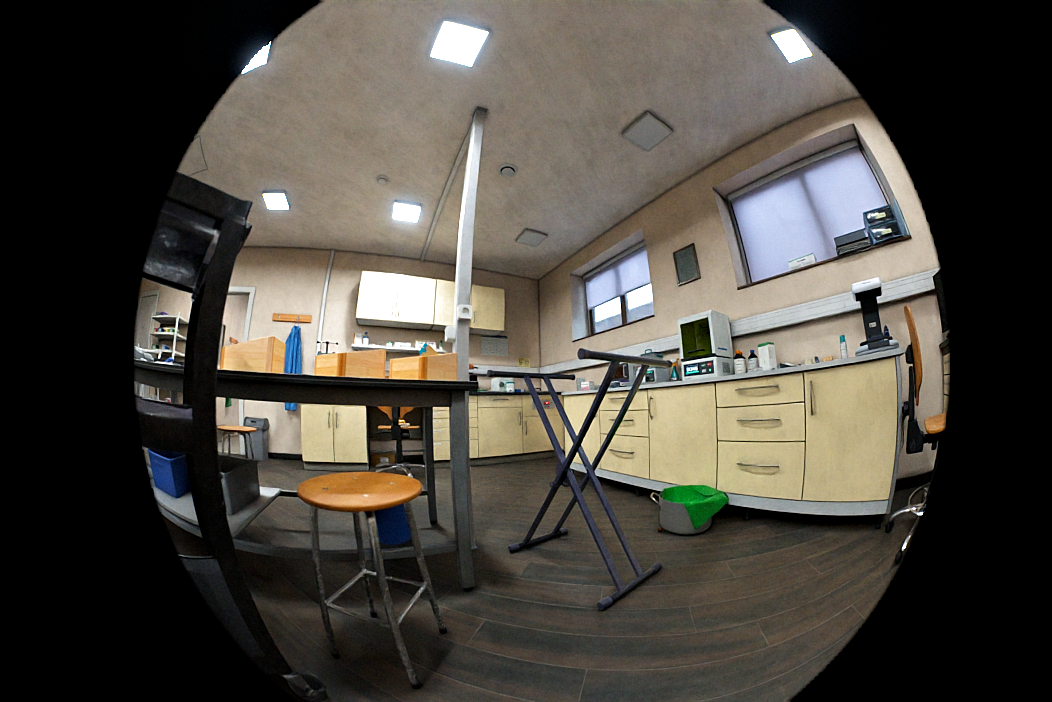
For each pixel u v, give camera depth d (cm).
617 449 226.2
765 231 191.5
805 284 149.4
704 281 226.9
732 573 85.4
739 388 140.6
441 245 360.2
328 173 196.2
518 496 221.7
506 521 169.6
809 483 99.9
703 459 159.3
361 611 68.0
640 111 166.9
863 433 77.7
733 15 61.5
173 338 170.1
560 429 400.5
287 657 29.5
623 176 243.1
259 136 117.4
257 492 94.1
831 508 85.9
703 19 76.2
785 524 109.5
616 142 201.6
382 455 310.7
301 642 40.0
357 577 63.5
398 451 263.1
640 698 38.7
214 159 99.9
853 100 57.2
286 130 129.0
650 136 187.2
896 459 56.7
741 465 136.7
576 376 386.0
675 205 250.4
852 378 86.0
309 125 136.4
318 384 76.0
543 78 143.6
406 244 347.2
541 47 118.9
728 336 195.2
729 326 198.1
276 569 71.3
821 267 137.0
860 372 82.1
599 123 182.9
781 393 120.5
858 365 83.3
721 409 152.0
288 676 17.5
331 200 233.8
